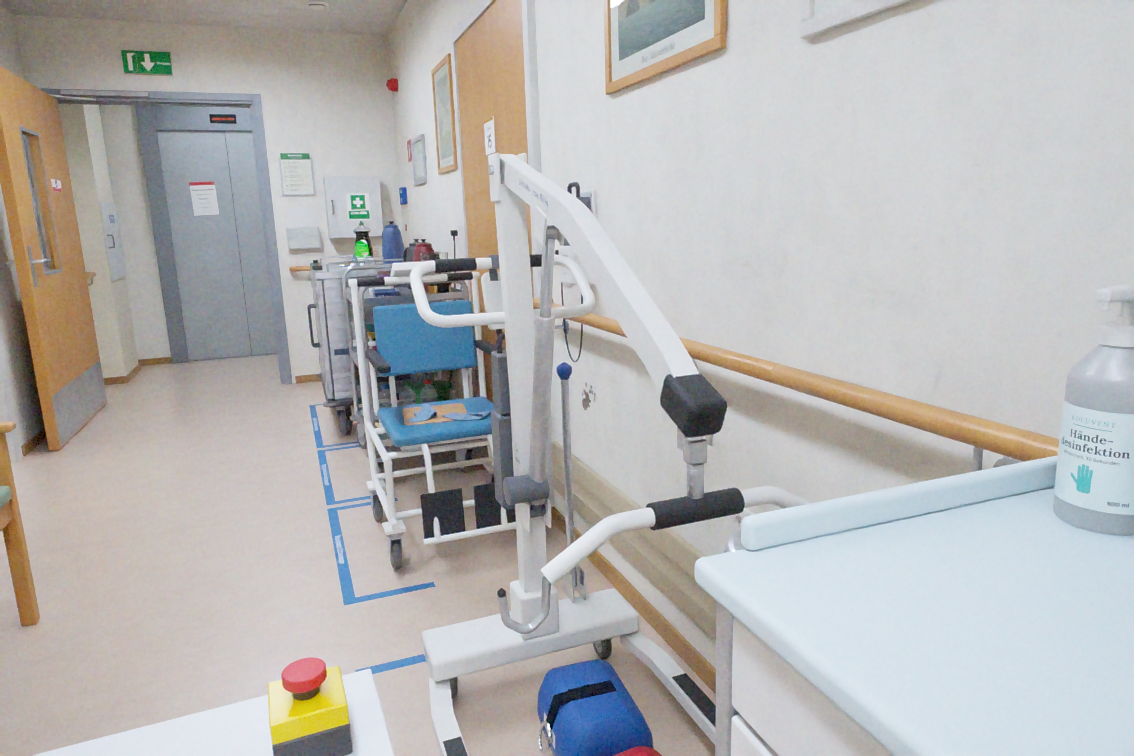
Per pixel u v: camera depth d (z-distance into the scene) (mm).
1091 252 907
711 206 1687
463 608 2340
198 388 5755
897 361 1216
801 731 503
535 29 2628
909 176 1154
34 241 4153
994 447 961
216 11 4872
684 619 2024
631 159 2037
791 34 1375
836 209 1312
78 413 4620
